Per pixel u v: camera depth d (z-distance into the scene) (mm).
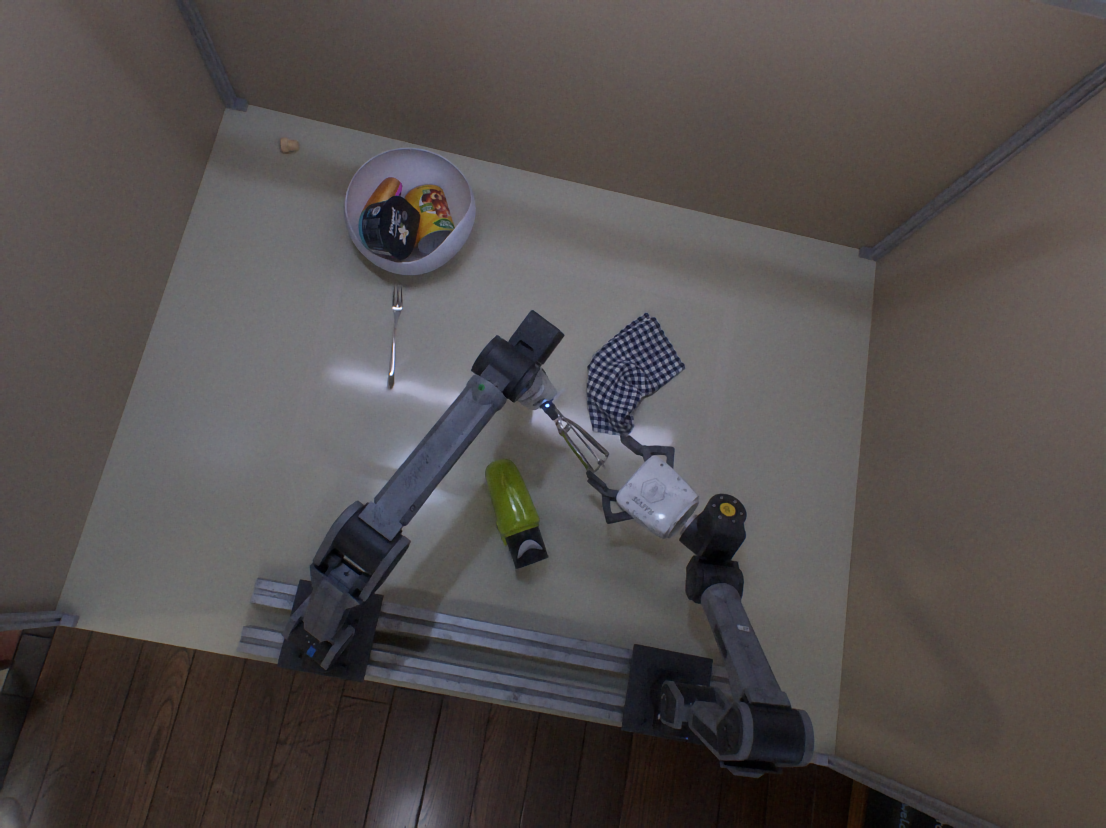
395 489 900
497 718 2127
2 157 888
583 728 2148
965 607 1070
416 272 1344
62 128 985
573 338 1438
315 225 1428
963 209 1285
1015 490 1021
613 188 1510
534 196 1496
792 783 2183
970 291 1216
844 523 1419
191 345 1349
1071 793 840
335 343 1381
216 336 1358
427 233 1352
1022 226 1124
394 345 1381
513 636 1263
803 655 1354
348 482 1327
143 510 1277
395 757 2073
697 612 1349
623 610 1334
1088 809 816
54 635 2043
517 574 1326
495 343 961
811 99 1168
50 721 1996
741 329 1484
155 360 1335
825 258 1542
